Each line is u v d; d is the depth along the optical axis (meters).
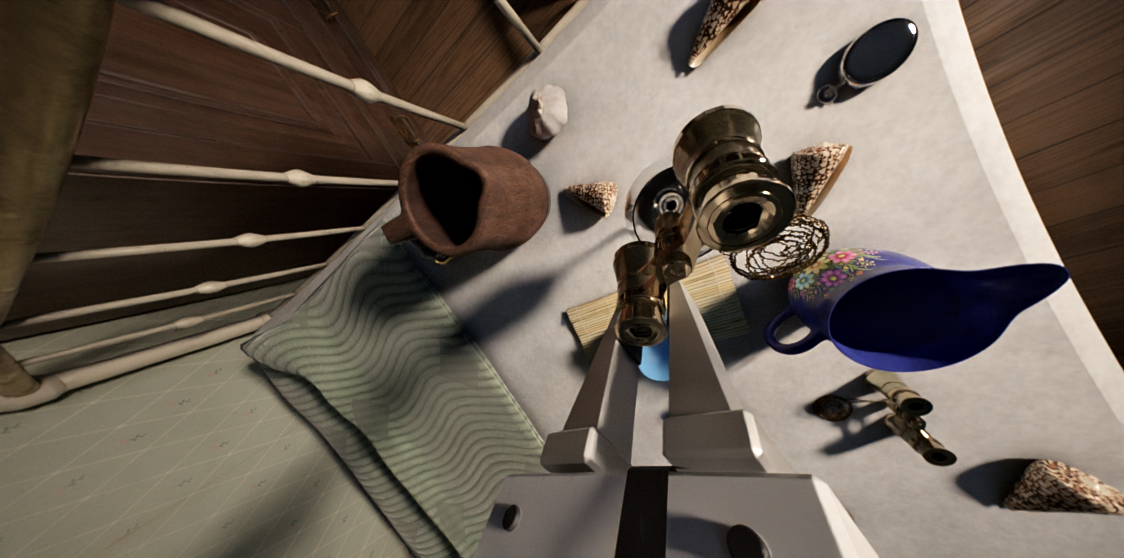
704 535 0.056
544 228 0.438
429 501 0.639
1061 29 0.665
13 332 0.600
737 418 0.072
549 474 0.091
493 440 0.584
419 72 1.054
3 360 0.456
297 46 0.716
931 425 0.373
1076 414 0.336
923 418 0.373
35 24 0.196
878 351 0.283
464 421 0.593
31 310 0.567
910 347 0.272
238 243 0.460
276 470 0.784
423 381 0.592
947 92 0.285
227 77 0.558
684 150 0.105
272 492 0.765
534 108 0.341
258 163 0.527
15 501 0.574
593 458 0.094
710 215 0.081
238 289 0.840
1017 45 0.681
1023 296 0.223
